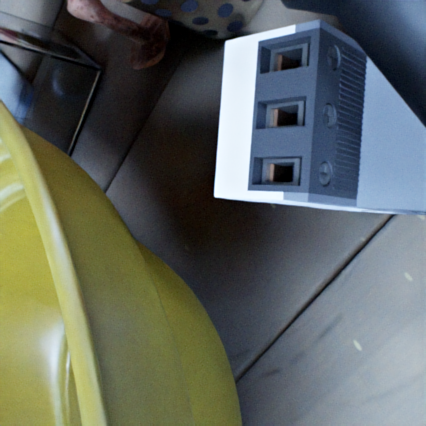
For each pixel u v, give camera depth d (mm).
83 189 159
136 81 322
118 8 342
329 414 211
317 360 216
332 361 211
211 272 264
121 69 335
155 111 306
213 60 273
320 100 128
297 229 228
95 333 118
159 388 130
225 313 256
